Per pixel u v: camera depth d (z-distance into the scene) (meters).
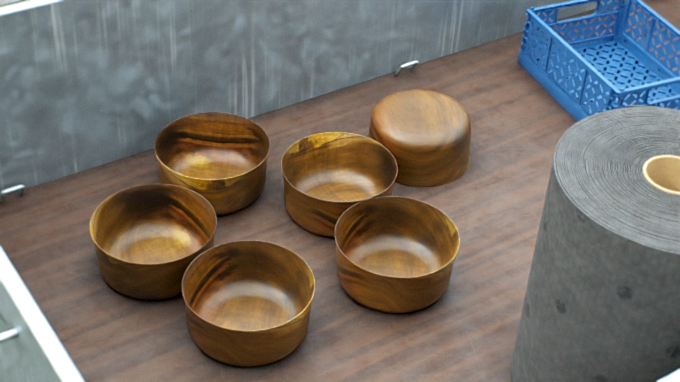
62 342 1.753
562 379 1.581
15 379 1.473
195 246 1.926
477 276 1.916
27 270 1.875
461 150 2.096
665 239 1.394
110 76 2.010
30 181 2.039
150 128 2.124
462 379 1.733
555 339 1.562
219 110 2.194
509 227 2.020
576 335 1.524
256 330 1.661
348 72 2.330
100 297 1.834
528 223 2.031
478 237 1.995
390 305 1.810
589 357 1.526
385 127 2.082
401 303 1.806
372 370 1.738
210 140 2.115
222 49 2.116
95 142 2.071
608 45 2.515
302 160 2.056
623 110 1.611
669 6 2.683
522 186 2.115
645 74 2.426
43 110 1.972
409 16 2.339
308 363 1.743
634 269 1.411
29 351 1.334
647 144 1.549
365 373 1.733
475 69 2.425
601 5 2.452
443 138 2.063
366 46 2.318
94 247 1.927
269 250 1.819
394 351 1.772
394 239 1.955
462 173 2.131
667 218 1.425
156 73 2.062
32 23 1.868
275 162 2.136
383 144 2.087
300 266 1.793
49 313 1.800
